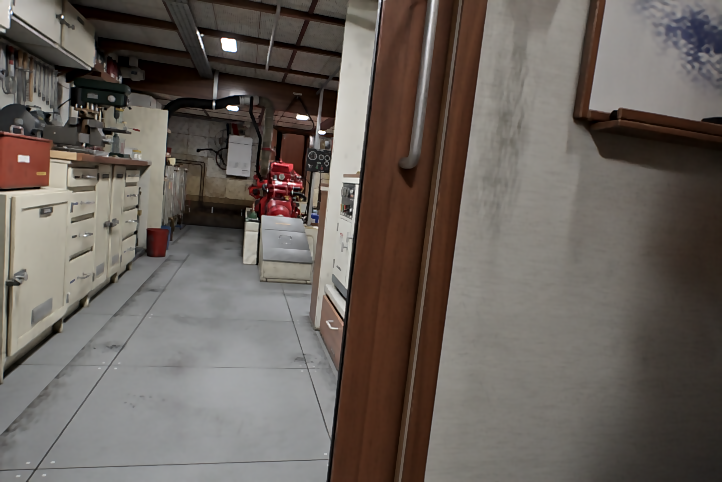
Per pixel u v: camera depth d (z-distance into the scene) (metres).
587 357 0.766
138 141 4.767
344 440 0.732
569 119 0.702
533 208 0.708
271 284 4.065
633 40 0.695
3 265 1.787
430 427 0.712
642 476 0.826
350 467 0.740
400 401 0.745
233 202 7.757
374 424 0.740
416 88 0.685
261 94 5.435
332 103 5.634
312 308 3.139
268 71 4.984
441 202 0.668
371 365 0.726
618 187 0.737
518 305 0.724
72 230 2.481
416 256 0.720
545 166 0.703
